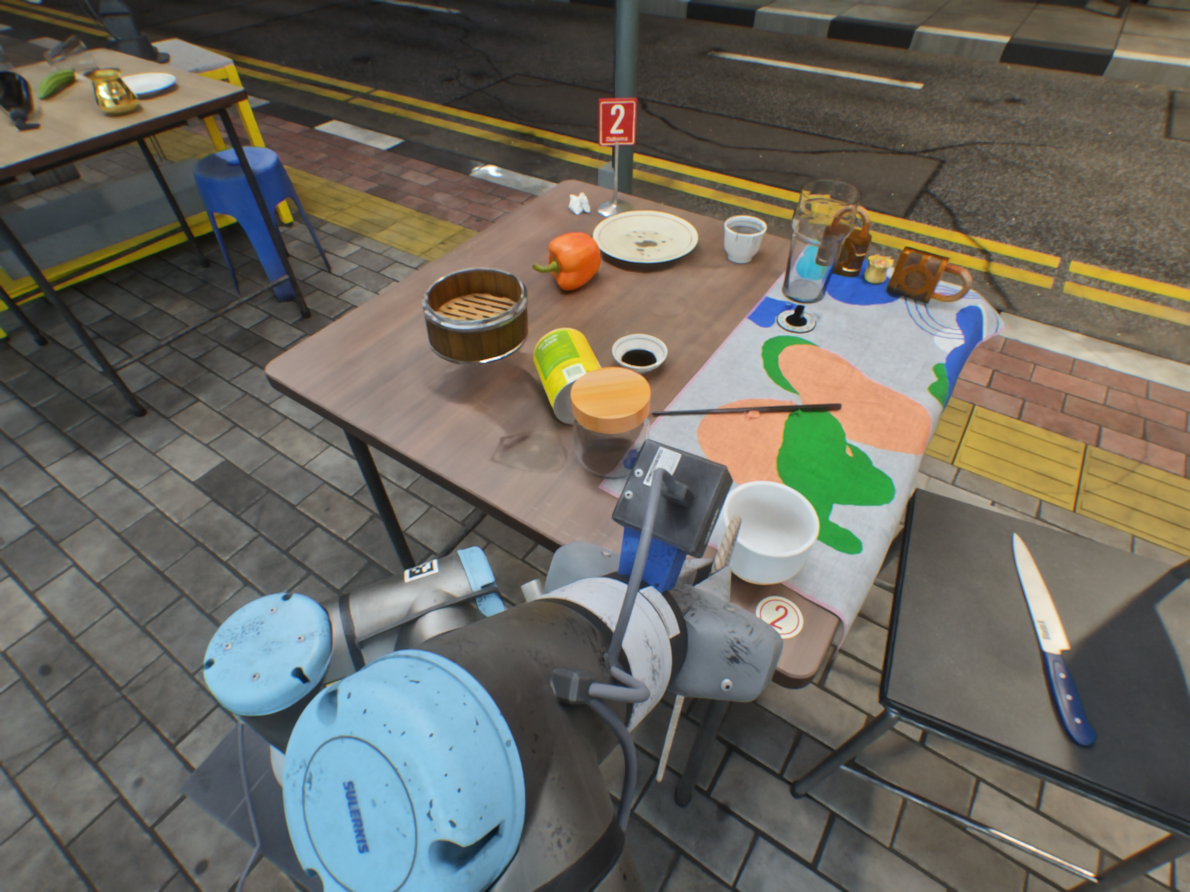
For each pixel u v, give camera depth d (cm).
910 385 80.1
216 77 225.6
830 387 80.2
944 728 79.4
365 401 80.0
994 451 173.4
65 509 164.5
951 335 87.2
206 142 343.4
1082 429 178.8
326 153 330.5
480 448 73.9
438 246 258.6
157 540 157.1
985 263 242.1
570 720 17.5
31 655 136.3
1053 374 196.0
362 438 78.0
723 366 83.6
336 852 14.6
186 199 244.4
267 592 146.3
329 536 157.2
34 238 216.9
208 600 144.9
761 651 28.7
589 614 22.2
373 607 47.9
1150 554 149.6
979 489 164.2
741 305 93.7
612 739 20.2
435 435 75.5
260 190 207.0
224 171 204.9
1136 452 172.4
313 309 228.4
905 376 81.5
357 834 14.3
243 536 157.4
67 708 128.0
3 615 143.1
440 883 13.3
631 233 108.9
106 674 133.2
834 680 129.5
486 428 76.2
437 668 15.7
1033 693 80.3
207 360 208.1
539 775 15.7
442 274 101.3
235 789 57.1
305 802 15.1
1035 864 106.8
